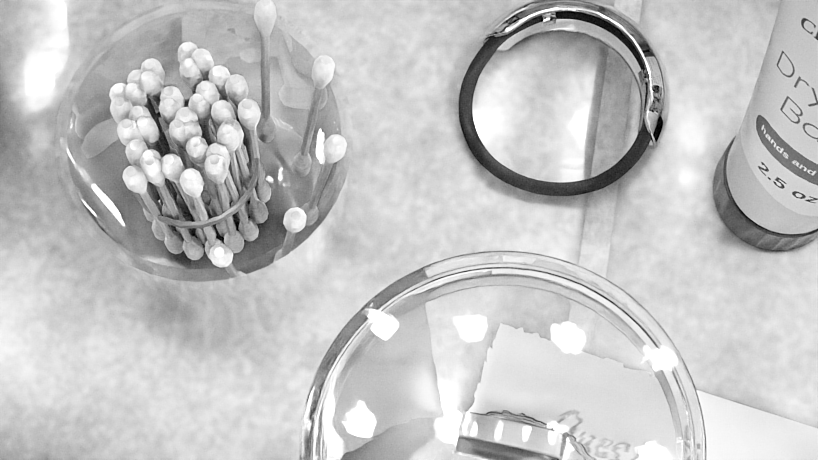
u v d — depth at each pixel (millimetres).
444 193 464
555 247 460
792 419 449
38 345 451
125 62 473
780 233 445
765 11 480
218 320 453
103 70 472
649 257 460
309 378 450
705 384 451
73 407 447
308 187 464
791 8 362
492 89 472
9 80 471
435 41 476
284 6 478
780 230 441
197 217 425
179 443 445
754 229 448
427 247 460
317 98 405
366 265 458
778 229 441
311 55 474
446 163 466
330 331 453
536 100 472
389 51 475
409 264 458
